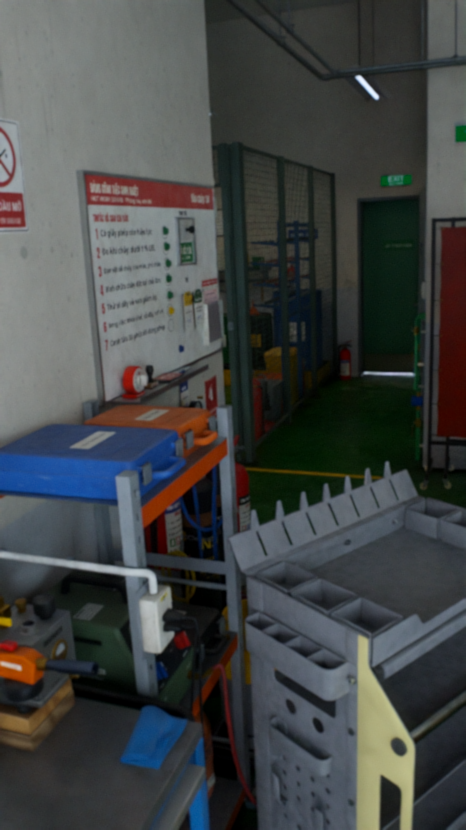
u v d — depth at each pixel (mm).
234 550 1560
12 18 1659
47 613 1285
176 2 2514
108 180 2089
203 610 2017
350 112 7788
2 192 1657
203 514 2521
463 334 4613
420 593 1524
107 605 1674
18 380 1755
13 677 1148
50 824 1103
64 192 1907
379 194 7910
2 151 1649
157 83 2402
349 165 7939
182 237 2594
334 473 5187
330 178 7898
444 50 4472
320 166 8050
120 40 2150
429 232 4794
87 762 1238
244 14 2957
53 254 1873
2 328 1687
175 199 2541
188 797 1200
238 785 2180
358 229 8084
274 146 8167
